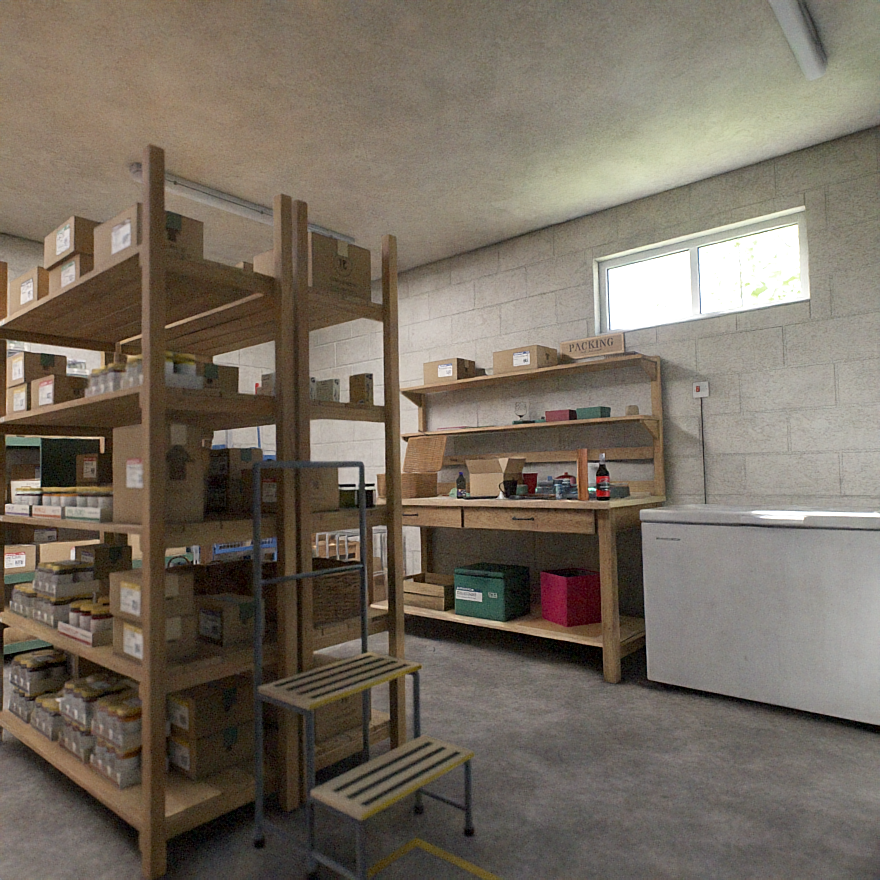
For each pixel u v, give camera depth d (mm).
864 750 2365
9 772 2344
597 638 3343
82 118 2886
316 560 2553
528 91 2758
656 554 3073
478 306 4665
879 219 3088
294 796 2035
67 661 2631
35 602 2435
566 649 3785
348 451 5556
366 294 2524
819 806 1985
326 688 1815
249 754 2109
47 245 2373
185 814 1811
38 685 2499
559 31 2385
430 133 3080
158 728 1718
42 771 2346
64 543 3954
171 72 2574
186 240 2023
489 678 3286
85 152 3185
